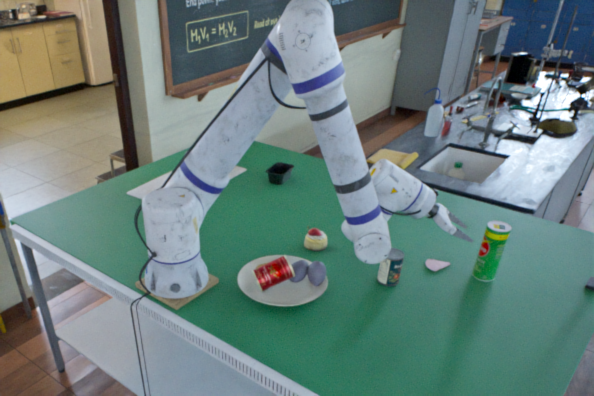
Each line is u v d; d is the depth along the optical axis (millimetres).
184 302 1558
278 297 1567
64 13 6204
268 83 1354
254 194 2183
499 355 1356
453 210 2025
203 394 2078
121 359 2255
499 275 1655
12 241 2685
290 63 1202
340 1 4162
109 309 2549
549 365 1322
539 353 1358
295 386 1286
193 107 3342
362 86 4993
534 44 7206
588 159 3338
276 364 1347
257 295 1573
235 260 1763
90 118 5816
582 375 2431
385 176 1467
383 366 1332
